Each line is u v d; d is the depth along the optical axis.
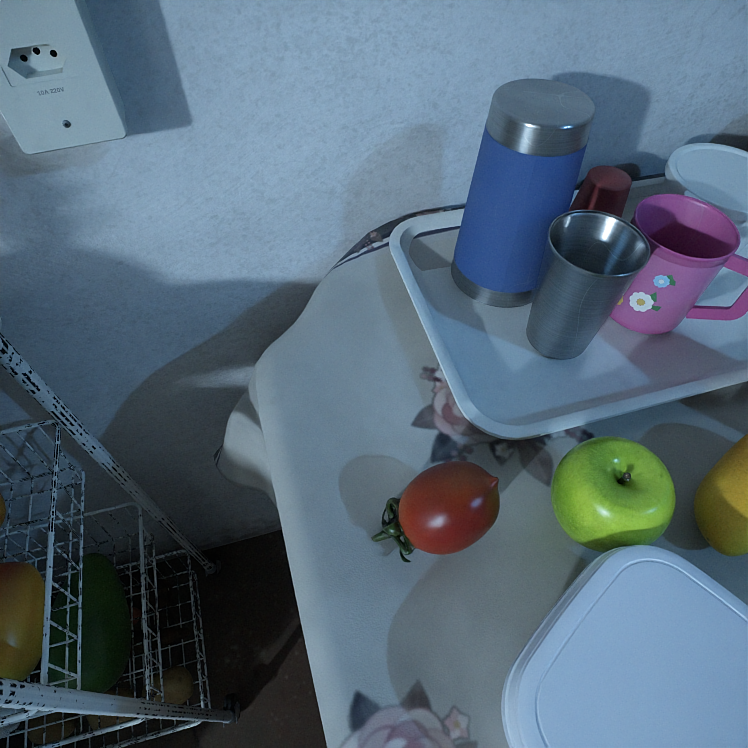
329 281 0.498
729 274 0.510
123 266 0.499
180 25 0.353
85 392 0.625
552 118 0.351
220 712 0.829
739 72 0.518
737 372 0.411
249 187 0.471
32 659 0.468
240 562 1.126
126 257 0.492
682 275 0.397
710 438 0.403
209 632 1.042
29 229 0.439
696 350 0.452
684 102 0.531
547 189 0.384
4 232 0.434
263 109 0.418
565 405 0.418
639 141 0.557
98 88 0.335
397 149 0.483
